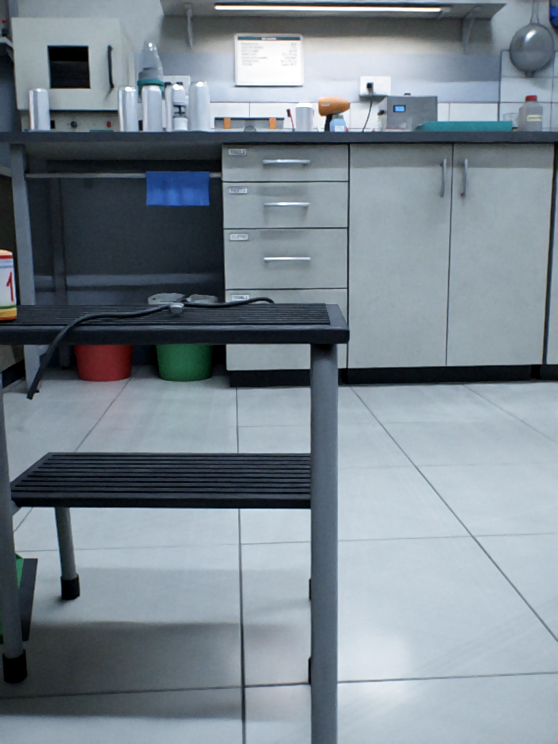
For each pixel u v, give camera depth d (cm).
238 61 287.2
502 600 102.6
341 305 248.3
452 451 175.9
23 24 242.7
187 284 302.2
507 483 152.2
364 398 236.7
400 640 92.6
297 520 133.1
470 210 245.3
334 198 241.8
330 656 58.2
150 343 57.0
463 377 262.7
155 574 111.8
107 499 82.7
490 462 166.9
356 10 277.8
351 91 292.6
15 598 83.2
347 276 248.7
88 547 122.1
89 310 69.9
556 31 293.3
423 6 272.2
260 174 239.0
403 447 179.8
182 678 84.9
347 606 101.4
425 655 89.2
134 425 204.4
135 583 108.9
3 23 280.3
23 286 242.6
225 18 284.8
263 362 250.1
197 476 89.2
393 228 244.8
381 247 245.6
